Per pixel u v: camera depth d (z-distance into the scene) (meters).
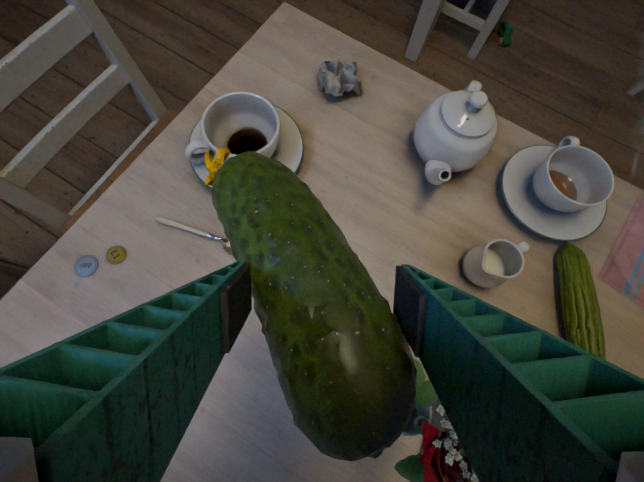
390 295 0.425
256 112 0.448
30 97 1.339
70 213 0.758
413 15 1.604
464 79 1.505
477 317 0.075
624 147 1.444
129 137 1.312
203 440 0.364
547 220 0.459
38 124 1.304
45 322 0.391
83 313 0.396
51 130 0.640
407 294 0.108
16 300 0.396
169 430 0.064
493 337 0.065
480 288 0.436
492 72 1.526
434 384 0.087
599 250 0.463
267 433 0.370
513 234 0.462
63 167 1.256
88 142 1.295
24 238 1.167
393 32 1.565
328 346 0.100
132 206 0.440
